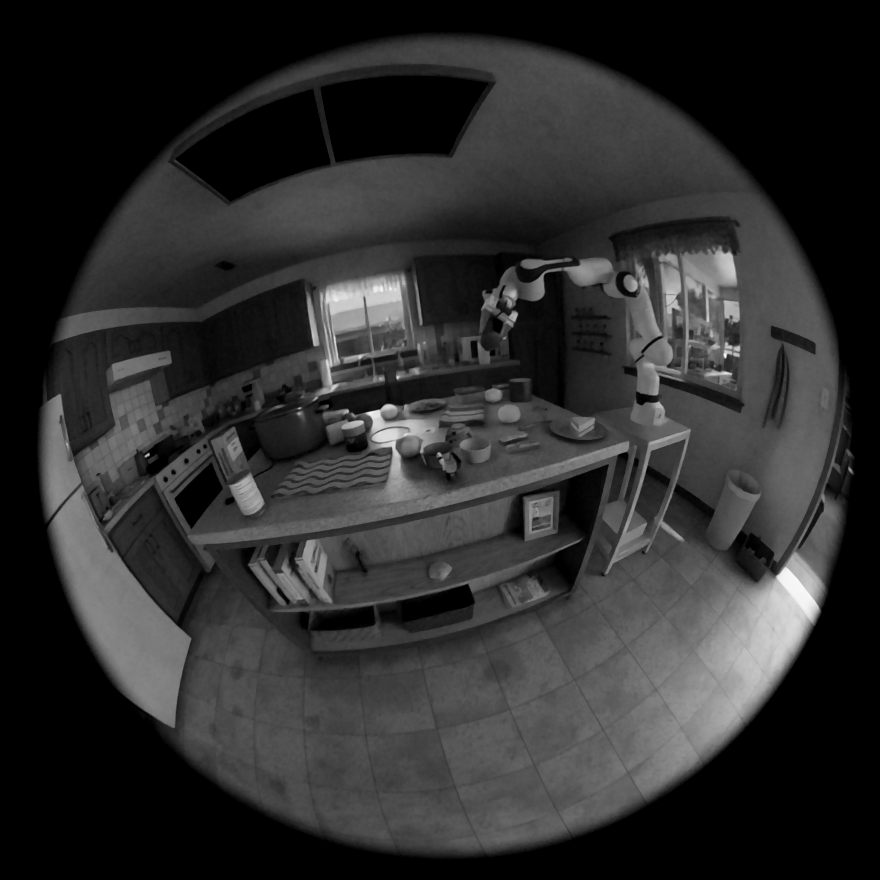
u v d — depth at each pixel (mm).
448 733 547
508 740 483
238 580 555
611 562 1073
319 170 713
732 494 818
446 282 2289
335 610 933
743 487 846
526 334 2550
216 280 1463
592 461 640
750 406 762
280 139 301
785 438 476
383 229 1825
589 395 2560
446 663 867
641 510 1504
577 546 959
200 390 2044
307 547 676
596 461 646
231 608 1032
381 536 839
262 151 318
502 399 1192
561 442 709
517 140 630
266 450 810
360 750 443
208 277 1306
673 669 481
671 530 1238
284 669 758
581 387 2666
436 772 370
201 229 640
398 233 1990
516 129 531
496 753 435
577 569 933
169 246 529
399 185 1112
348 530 566
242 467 728
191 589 1018
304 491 613
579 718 491
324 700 651
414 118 420
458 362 2813
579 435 706
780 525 474
